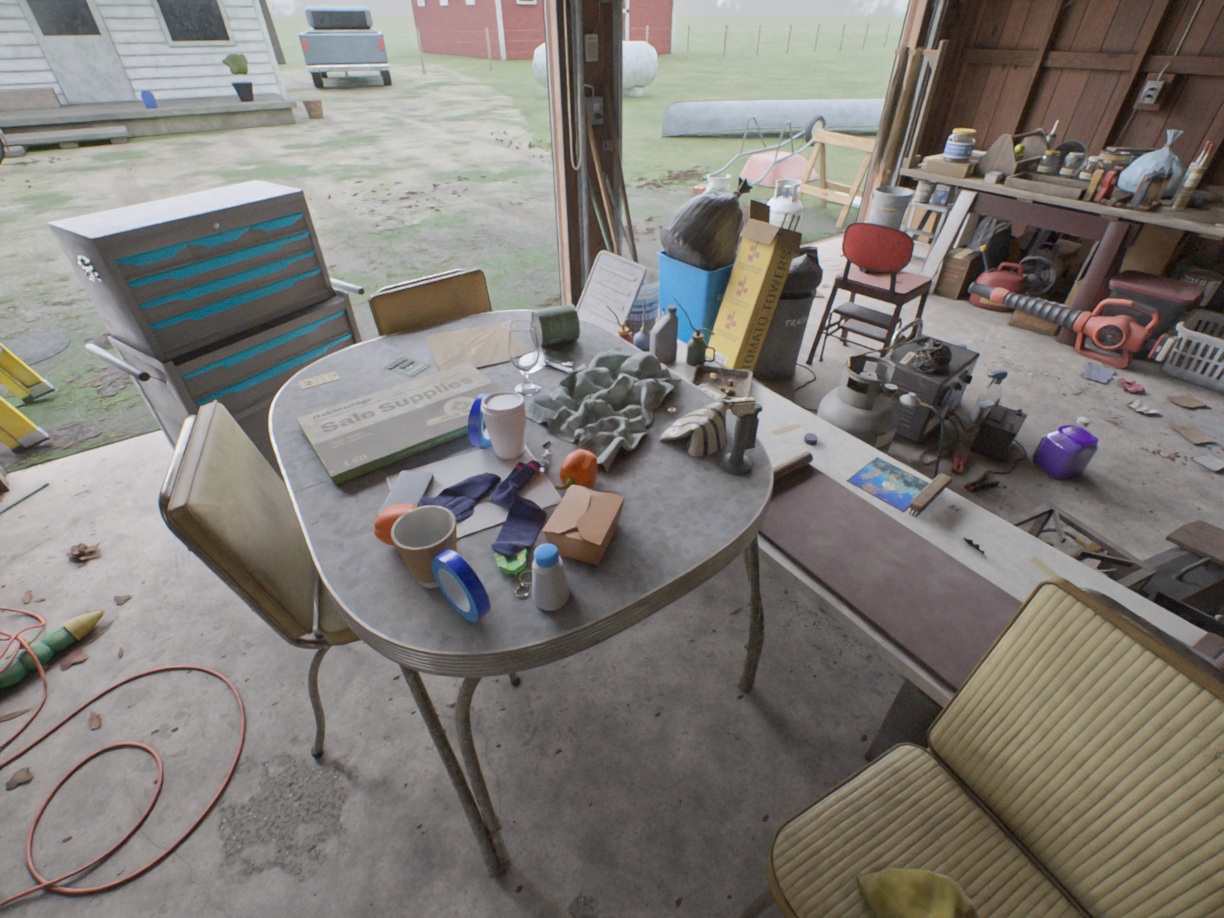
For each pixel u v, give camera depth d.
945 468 2.447
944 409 2.543
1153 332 3.113
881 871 0.869
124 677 1.671
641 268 3.027
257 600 1.158
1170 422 2.726
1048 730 0.884
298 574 1.297
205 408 1.255
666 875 1.286
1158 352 2.982
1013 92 4.437
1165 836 0.774
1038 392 2.943
